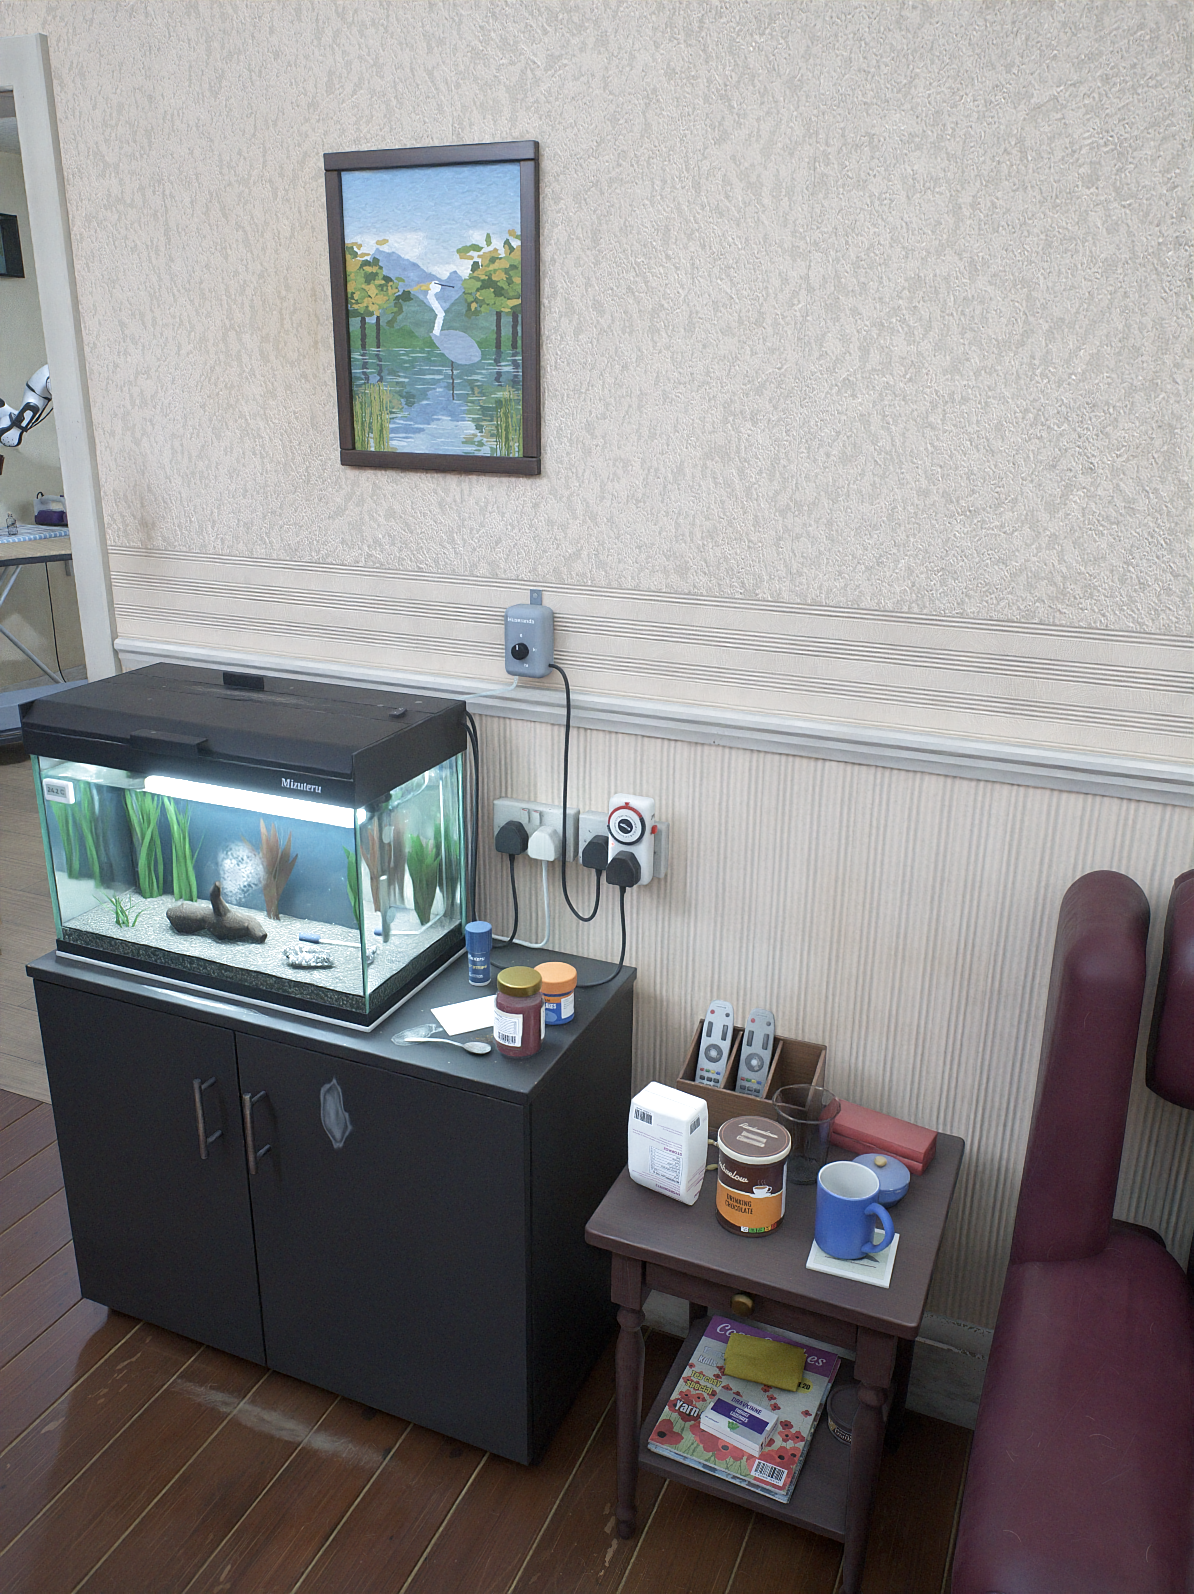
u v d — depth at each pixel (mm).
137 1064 1979
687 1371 1933
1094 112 1452
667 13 1604
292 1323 2016
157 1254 2103
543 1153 1773
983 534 1639
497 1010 1739
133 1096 2006
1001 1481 1244
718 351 1705
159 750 1776
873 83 1534
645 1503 1899
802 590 1757
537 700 1955
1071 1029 1477
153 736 1776
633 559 1845
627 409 1781
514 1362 1840
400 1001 1892
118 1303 2188
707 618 1826
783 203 1616
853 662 1759
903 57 1513
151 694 1962
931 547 1670
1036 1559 1157
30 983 3450
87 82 1973
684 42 1606
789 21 1551
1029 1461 1250
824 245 1611
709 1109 1837
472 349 1839
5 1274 2358
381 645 2068
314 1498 1901
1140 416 1526
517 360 1816
